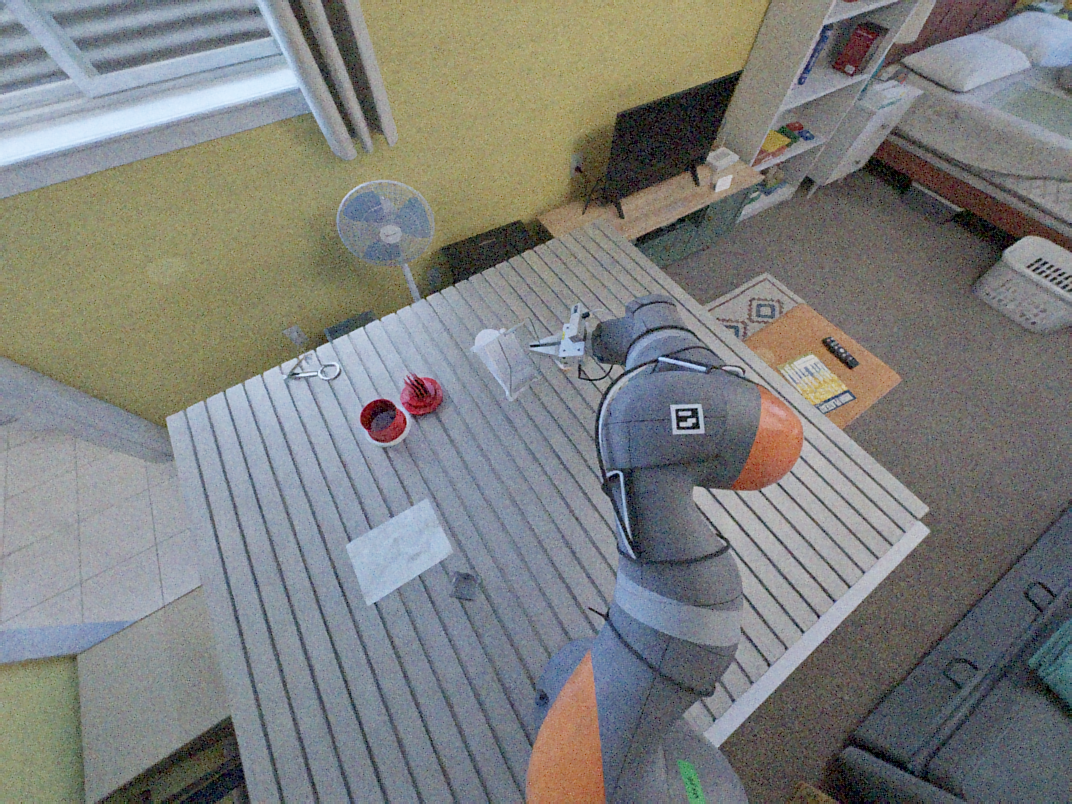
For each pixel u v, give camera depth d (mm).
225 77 1161
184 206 1232
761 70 1948
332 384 1079
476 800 668
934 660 1429
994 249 2601
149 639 1043
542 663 761
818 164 2669
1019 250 2327
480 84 1414
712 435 386
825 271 2508
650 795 349
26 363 1338
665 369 549
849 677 1486
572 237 1363
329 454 969
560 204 2086
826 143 2495
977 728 1120
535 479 937
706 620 363
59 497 1823
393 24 1158
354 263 1707
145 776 984
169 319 1476
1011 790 1012
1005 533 1735
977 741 1088
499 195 1833
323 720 721
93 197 1105
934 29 2586
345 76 1090
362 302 1895
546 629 789
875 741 1283
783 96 1918
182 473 947
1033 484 1840
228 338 1666
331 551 861
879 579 834
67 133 1019
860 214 2775
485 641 779
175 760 1058
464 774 684
